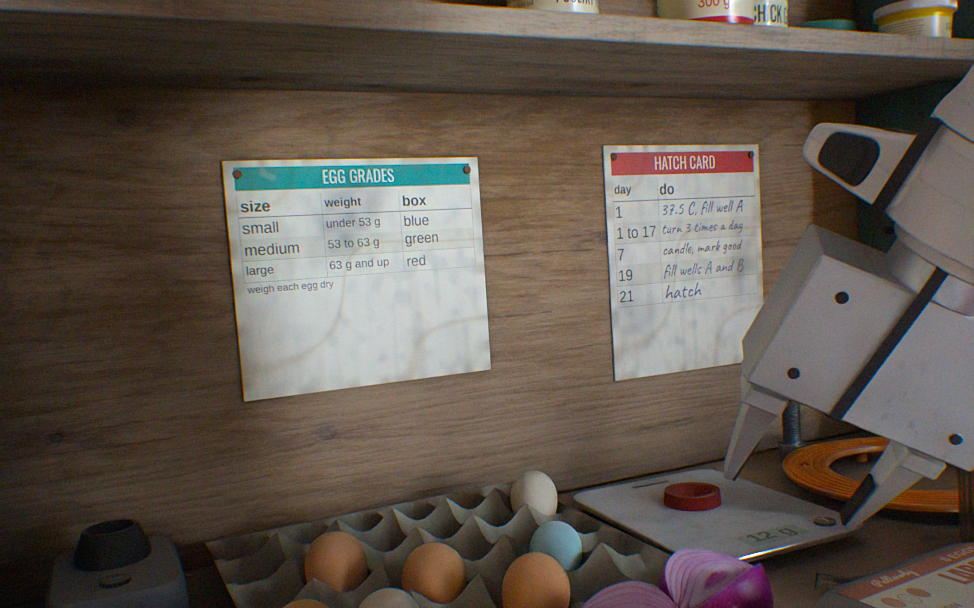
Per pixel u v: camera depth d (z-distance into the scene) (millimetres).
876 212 398
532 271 873
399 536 720
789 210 1016
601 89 849
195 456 742
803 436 1049
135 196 709
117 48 574
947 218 372
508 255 860
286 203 760
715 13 723
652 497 808
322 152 773
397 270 808
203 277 736
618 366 923
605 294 913
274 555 684
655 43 661
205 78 684
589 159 894
